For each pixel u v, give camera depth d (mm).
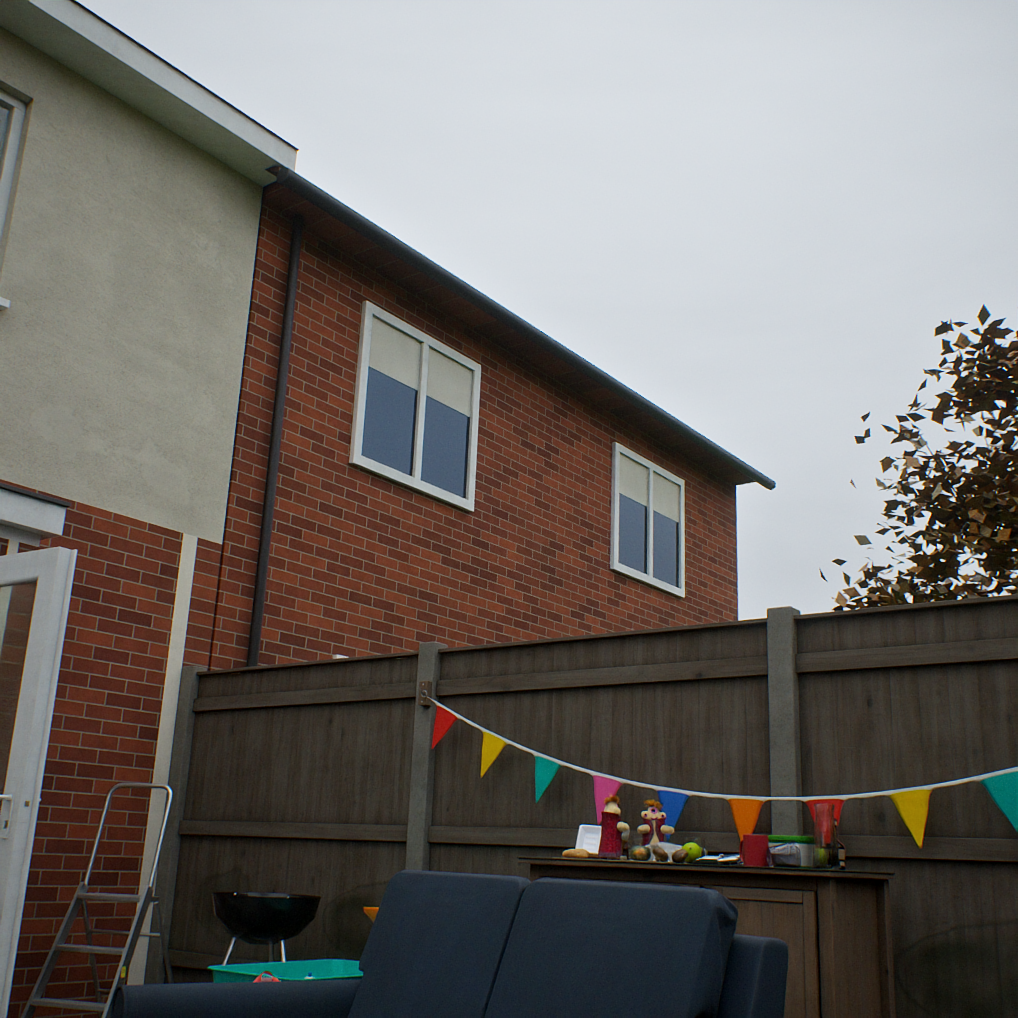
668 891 2496
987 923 3711
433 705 5299
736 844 4263
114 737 6053
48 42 6212
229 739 6138
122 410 6378
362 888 5323
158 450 6534
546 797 4844
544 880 2851
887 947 3729
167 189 6850
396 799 5336
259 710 6054
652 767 4579
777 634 4344
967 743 3886
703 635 4589
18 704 4544
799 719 4261
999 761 3811
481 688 5169
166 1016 2917
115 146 6590
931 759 3943
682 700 4572
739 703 4423
